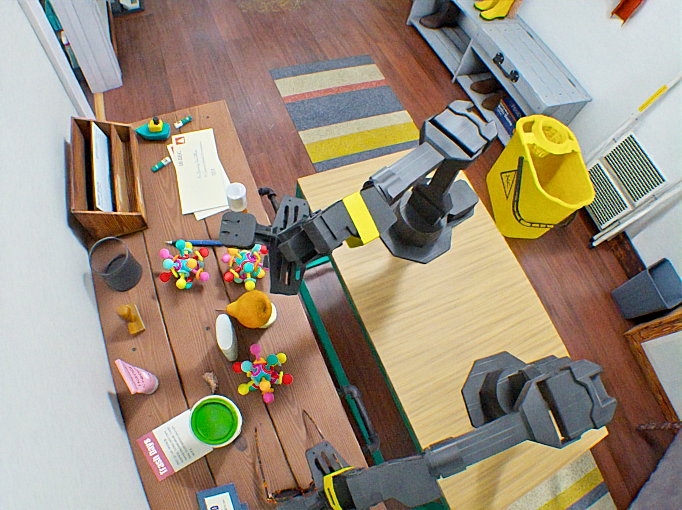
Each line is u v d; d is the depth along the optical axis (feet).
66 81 2.975
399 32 8.433
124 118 6.458
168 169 3.068
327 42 7.927
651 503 3.810
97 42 5.757
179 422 2.336
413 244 3.336
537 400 1.641
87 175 2.773
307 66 7.514
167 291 2.674
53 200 2.263
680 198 5.273
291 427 2.433
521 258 6.393
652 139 5.422
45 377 1.541
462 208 3.408
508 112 7.069
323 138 6.801
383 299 3.158
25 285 1.619
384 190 1.769
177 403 2.388
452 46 8.179
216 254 2.835
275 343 2.638
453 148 2.001
